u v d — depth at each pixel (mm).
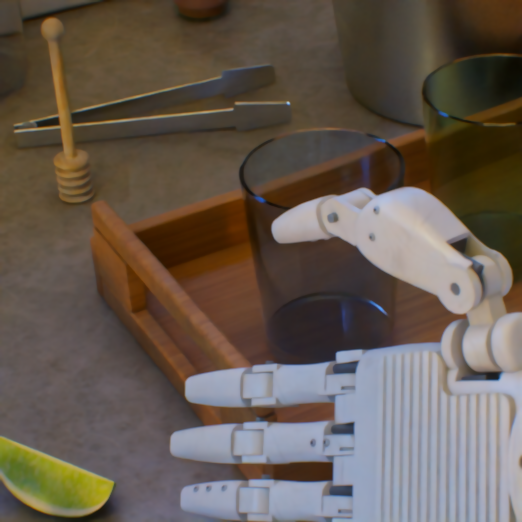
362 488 479
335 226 475
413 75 899
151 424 704
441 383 451
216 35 1048
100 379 734
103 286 781
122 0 1106
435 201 456
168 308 692
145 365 742
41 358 751
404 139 841
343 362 501
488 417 434
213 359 657
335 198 473
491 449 431
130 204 868
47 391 729
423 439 453
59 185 874
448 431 446
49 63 1027
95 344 758
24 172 906
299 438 515
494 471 429
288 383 523
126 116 958
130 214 859
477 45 877
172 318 763
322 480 651
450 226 449
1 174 906
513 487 411
